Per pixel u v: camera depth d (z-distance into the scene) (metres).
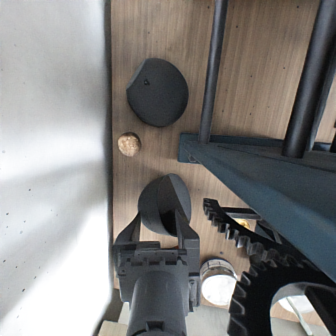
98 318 0.409
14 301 0.175
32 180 0.183
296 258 0.121
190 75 0.293
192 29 0.275
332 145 0.257
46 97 0.192
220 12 0.209
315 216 0.058
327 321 0.087
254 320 0.080
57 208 0.227
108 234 0.424
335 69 0.222
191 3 0.267
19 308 0.182
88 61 0.267
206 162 0.172
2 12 0.139
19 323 0.183
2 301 0.162
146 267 0.182
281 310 0.393
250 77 0.282
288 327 0.435
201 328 0.420
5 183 0.154
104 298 0.437
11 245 0.166
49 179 0.208
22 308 0.185
